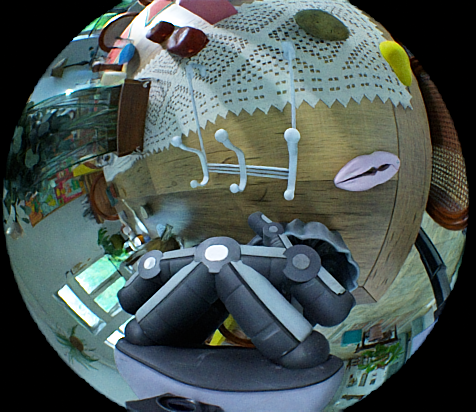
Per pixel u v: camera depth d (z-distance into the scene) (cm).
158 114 32.7
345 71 11.4
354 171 18.0
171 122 31.7
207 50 18.8
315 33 7.8
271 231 10.4
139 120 31.0
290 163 22.5
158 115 32.8
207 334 5.7
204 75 22.3
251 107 22.5
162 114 31.8
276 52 15.1
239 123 25.2
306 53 12.8
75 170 80.7
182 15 12.0
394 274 19.0
